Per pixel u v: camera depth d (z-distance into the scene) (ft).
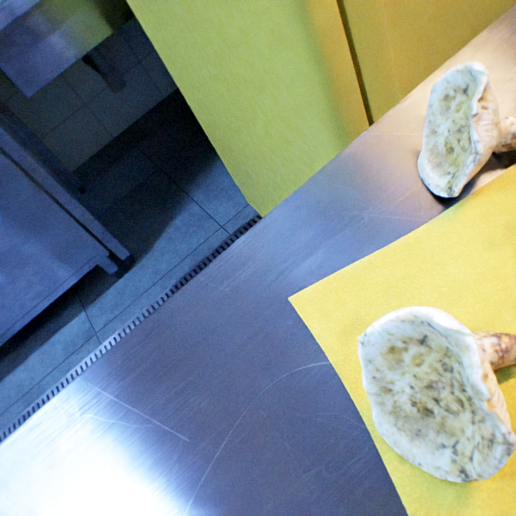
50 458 0.791
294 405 0.671
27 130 6.012
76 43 4.161
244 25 1.875
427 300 0.676
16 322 4.884
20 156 4.175
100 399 0.822
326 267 0.791
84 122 6.507
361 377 0.649
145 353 0.843
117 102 6.612
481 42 0.969
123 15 4.249
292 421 0.658
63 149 6.544
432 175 0.787
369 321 0.695
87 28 4.144
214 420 0.708
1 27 3.534
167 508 0.656
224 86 2.773
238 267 0.874
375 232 0.792
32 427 0.849
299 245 0.844
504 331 0.607
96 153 6.833
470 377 0.449
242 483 0.634
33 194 4.289
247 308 0.808
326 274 0.783
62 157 6.595
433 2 1.784
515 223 0.689
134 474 0.709
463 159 0.738
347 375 0.660
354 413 0.629
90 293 5.501
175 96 7.033
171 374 0.792
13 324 4.876
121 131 6.867
